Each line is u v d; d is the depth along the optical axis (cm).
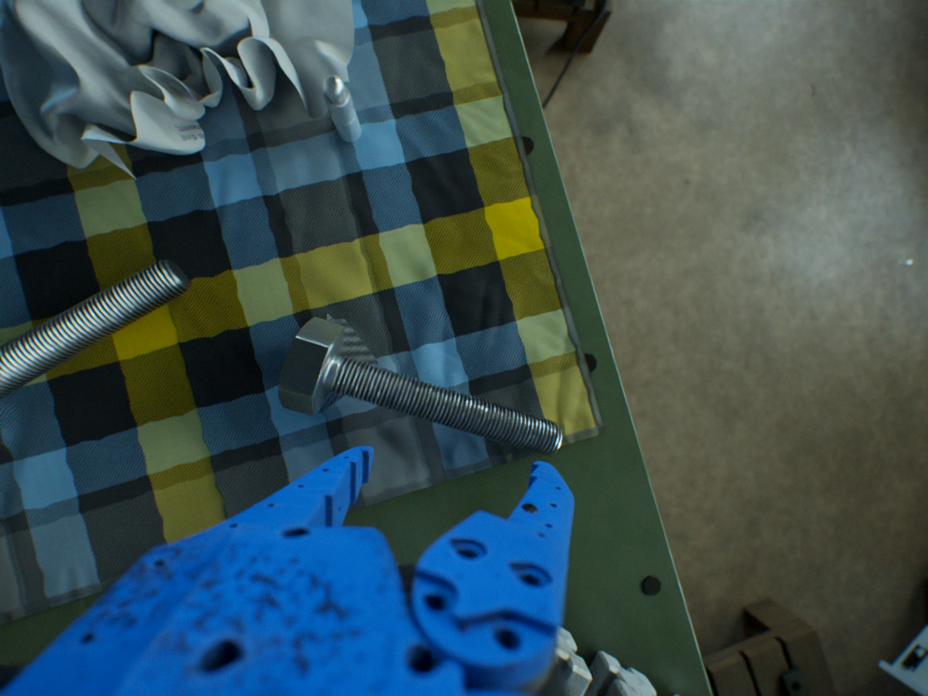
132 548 18.6
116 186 19.2
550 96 112.9
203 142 19.2
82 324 16.9
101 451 18.7
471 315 20.2
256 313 19.5
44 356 16.8
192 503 18.9
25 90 16.4
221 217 19.5
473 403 18.2
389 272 20.0
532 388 20.3
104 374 18.8
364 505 19.5
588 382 20.5
